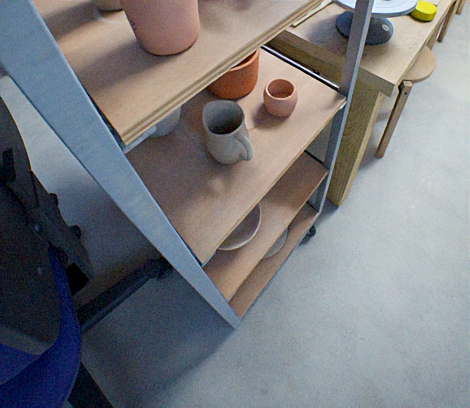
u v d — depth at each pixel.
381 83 0.620
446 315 0.873
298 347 0.836
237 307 0.793
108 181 0.195
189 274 0.369
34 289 0.372
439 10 0.808
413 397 0.737
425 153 1.330
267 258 0.890
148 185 0.468
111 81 0.225
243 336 0.861
